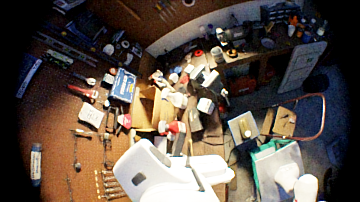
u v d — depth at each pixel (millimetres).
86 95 468
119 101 725
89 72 522
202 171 139
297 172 288
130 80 806
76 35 368
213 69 922
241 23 791
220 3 590
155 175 77
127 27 780
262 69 854
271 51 572
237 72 1248
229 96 1533
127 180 76
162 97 648
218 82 602
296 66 567
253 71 1261
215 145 649
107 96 662
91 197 293
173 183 73
